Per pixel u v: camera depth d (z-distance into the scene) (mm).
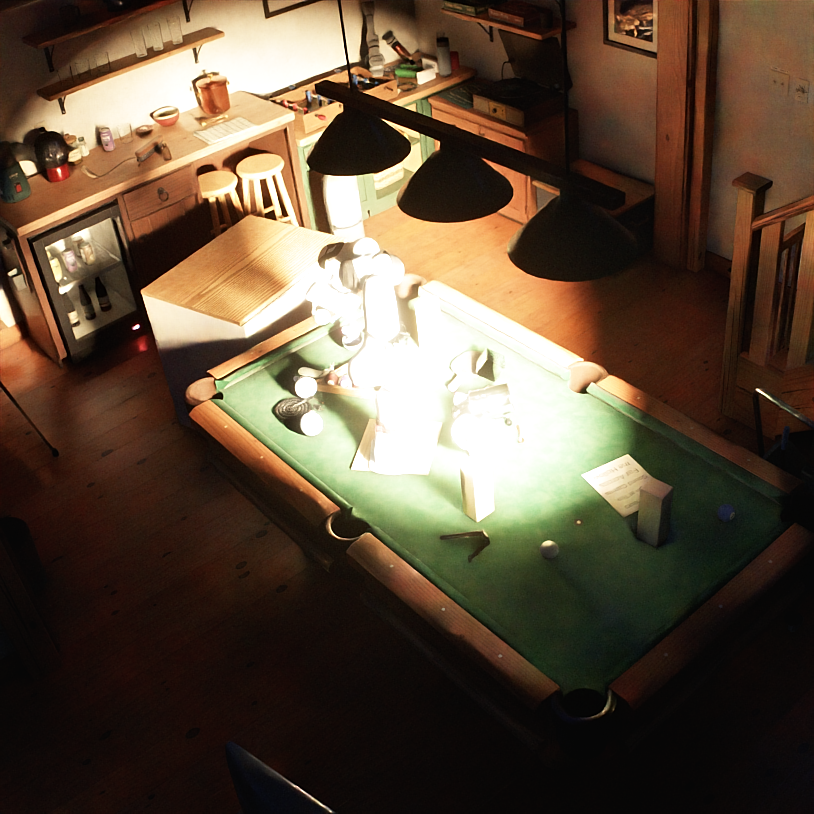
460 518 3365
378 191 6605
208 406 3887
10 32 5092
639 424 3636
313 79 6461
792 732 3450
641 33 5333
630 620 2967
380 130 3182
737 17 4818
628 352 5253
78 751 3685
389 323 3386
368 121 3166
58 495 4825
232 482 3886
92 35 5396
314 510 3393
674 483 3388
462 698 3731
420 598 3056
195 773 3577
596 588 3076
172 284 4674
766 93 4911
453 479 3513
